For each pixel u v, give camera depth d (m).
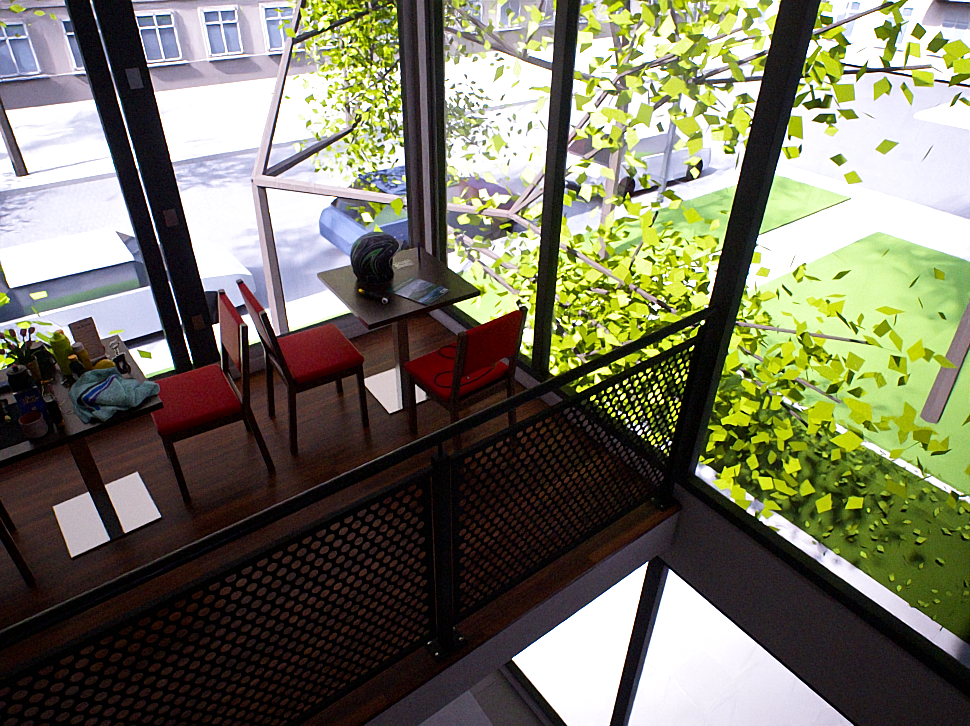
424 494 2.181
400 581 2.964
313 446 3.693
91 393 2.759
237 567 1.816
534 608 2.886
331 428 3.822
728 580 3.275
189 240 3.669
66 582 2.935
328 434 3.778
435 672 2.616
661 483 3.283
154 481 3.453
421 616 2.819
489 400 4.059
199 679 2.577
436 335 4.665
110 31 3.022
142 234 3.507
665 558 3.616
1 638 1.485
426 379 3.420
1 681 1.535
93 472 3.090
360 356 3.583
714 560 3.309
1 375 2.954
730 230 2.638
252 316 3.427
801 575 2.924
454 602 2.608
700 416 3.095
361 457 3.625
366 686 2.564
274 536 3.164
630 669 4.319
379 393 4.084
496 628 2.777
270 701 2.196
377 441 3.735
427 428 3.834
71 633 2.731
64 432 2.644
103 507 3.203
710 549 3.306
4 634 1.491
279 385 4.155
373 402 4.027
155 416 3.140
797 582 2.927
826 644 2.910
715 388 3.038
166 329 3.824
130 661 2.634
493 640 2.795
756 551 3.062
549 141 3.304
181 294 3.782
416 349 4.514
